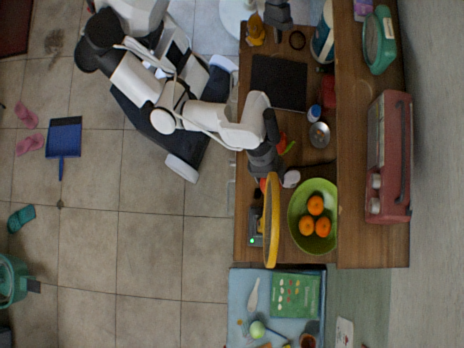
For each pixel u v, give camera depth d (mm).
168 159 2127
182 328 2180
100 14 1016
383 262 895
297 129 1526
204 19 2404
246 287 1765
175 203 2265
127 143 2303
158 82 1124
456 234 682
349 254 897
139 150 2299
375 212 810
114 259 2220
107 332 2167
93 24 999
